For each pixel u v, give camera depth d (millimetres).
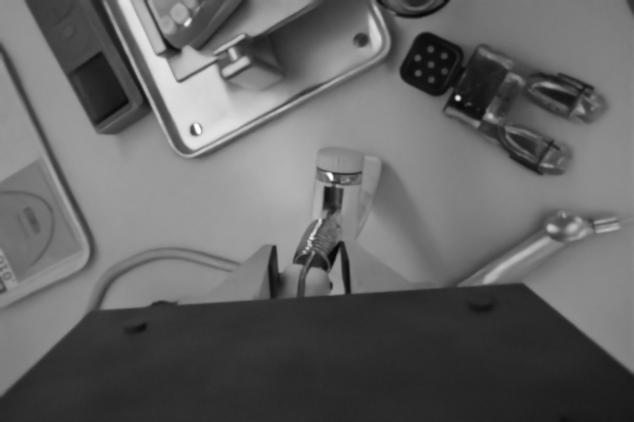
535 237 334
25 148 423
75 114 413
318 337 125
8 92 421
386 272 193
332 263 234
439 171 356
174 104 390
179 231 405
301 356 116
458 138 351
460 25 342
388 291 152
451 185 355
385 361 112
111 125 384
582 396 94
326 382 105
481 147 348
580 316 346
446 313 134
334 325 131
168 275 411
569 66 331
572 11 327
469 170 351
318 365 112
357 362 112
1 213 434
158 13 316
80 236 420
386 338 122
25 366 452
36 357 448
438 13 344
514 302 138
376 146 363
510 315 131
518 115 341
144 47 390
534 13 332
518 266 335
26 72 418
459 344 117
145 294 418
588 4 324
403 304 142
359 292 167
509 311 133
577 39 328
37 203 425
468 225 356
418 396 98
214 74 380
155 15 319
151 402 102
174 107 390
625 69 324
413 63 338
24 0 386
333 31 358
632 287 337
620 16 321
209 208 397
